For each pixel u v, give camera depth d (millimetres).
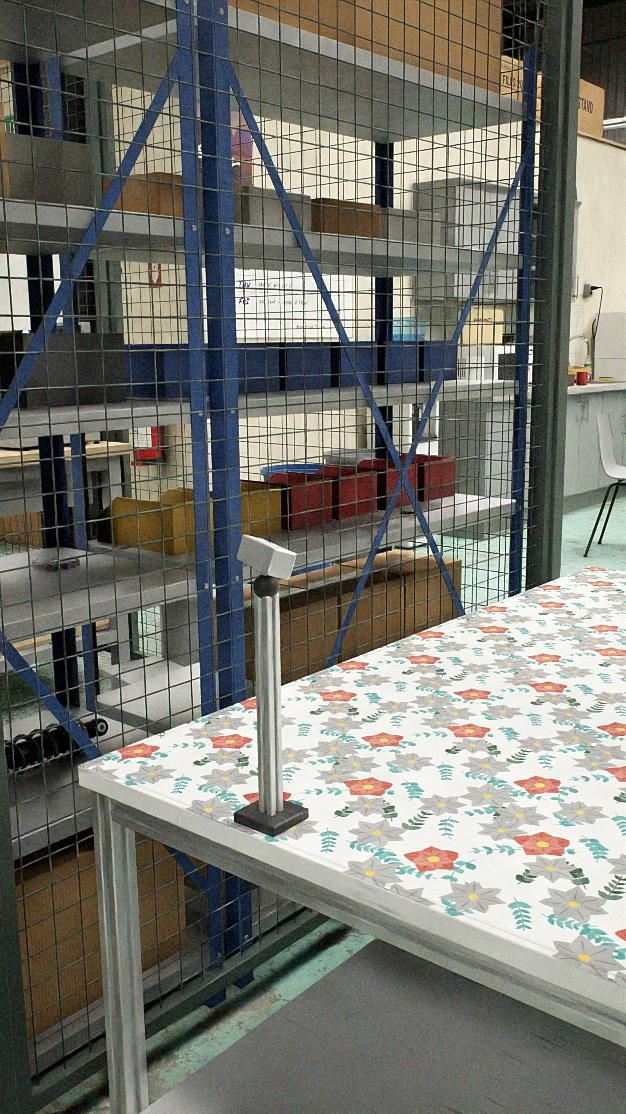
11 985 1521
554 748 1320
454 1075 1441
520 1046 1498
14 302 3984
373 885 995
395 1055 1483
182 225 1664
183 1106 1389
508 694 1523
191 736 1375
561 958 872
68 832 1646
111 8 1588
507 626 1884
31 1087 1575
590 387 7236
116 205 1962
